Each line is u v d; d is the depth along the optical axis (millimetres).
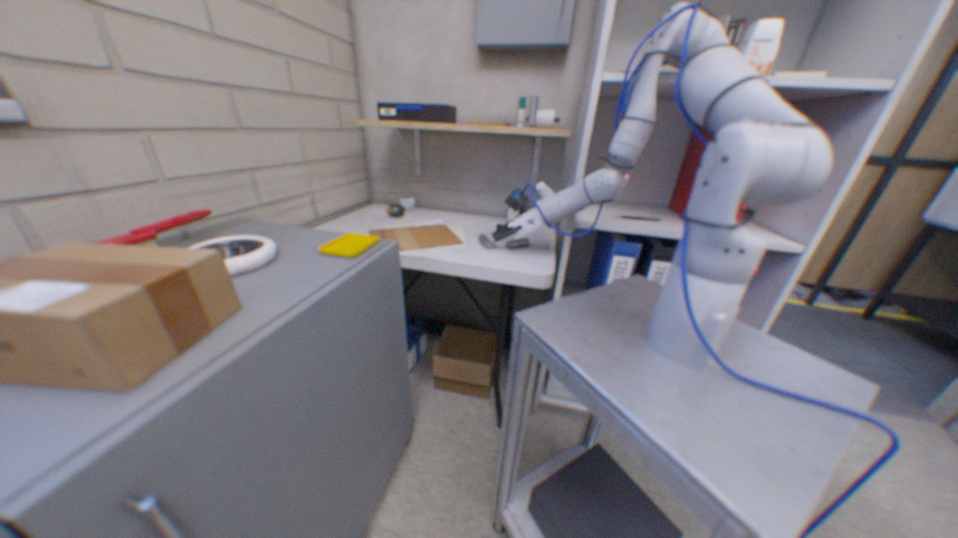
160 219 619
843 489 975
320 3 935
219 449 350
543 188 794
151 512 253
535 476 844
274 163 862
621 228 826
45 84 451
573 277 1268
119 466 260
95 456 244
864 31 656
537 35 907
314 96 971
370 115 1208
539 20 890
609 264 897
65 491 228
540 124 951
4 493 214
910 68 563
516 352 561
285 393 440
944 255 1825
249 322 413
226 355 357
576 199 723
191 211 627
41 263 338
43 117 454
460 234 1023
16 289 287
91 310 267
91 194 519
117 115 534
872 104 620
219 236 700
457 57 1048
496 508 806
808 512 264
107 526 256
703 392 387
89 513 244
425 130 1181
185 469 315
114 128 533
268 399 411
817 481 289
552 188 1156
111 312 280
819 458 311
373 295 647
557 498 706
